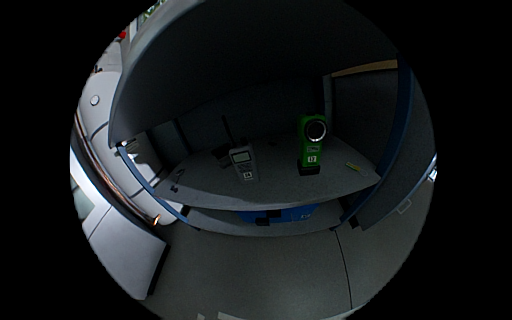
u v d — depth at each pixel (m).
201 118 0.591
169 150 0.786
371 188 0.159
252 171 0.247
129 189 0.333
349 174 0.188
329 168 0.234
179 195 0.293
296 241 0.416
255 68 0.223
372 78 0.113
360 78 0.168
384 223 0.188
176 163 0.880
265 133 0.617
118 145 0.176
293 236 0.449
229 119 0.586
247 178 0.261
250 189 0.256
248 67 0.206
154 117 0.271
